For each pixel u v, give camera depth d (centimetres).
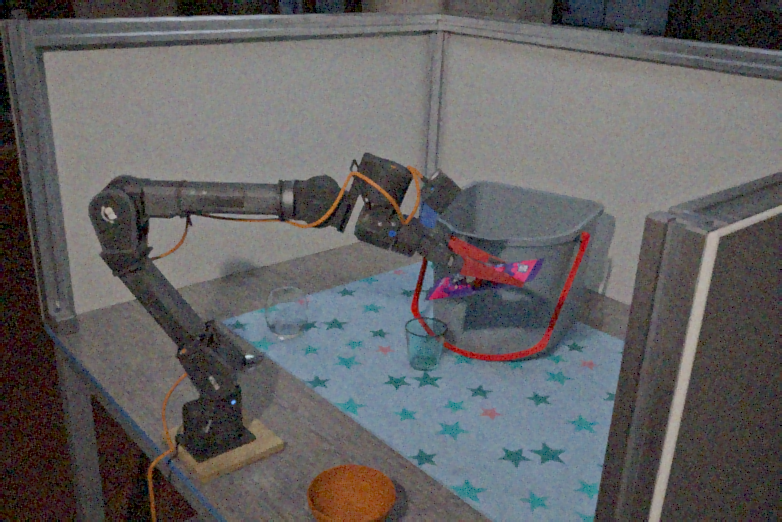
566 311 155.3
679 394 45.9
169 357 145.1
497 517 107.1
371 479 107.8
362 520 104.4
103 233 102.1
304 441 122.0
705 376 46.9
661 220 44.3
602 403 136.0
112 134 153.5
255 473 114.1
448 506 109.0
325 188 102.2
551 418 130.8
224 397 112.6
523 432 126.6
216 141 169.3
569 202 162.4
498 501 110.3
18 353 314.8
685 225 44.2
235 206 103.5
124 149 156.1
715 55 145.1
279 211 103.7
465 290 115.1
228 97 167.9
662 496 48.5
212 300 169.3
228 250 180.3
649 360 48.1
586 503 110.6
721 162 151.9
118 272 105.8
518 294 142.3
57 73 143.1
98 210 100.9
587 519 107.5
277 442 119.0
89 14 460.4
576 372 145.9
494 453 120.9
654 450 48.1
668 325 45.4
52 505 231.0
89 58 146.1
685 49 148.4
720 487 55.2
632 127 165.3
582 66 171.5
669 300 46.1
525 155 189.5
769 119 143.1
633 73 162.3
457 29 192.3
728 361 48.6
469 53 196.3
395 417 129.2
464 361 148.1
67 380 157.4
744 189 50.9
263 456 117.3
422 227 106.7
